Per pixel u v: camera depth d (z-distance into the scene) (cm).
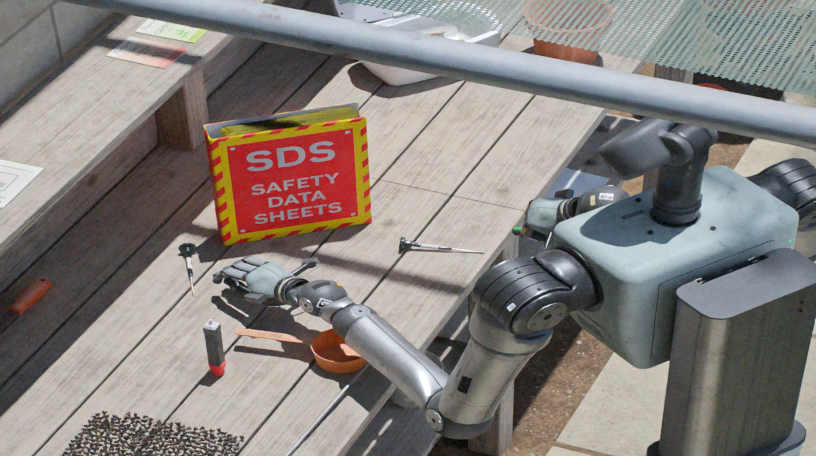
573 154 389.7
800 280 284.2
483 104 400.9
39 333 347.5
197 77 380.7
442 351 417.0
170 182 382.0
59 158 325.4
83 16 353.3
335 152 354.3
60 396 334.6
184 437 326.1
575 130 393.1
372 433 394.7
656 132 277.6
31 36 339.9
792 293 282.5
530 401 443.5
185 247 362.7
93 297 355.1
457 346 417.7
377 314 331.3
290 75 410.6
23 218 312.8
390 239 366.6
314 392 334.2
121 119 333.9
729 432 301.9
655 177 492.1
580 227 290.0
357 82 408.0
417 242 365.9
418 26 414.8
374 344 323.9
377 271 359.3
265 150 349.9
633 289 283.1
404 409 400.0
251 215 361.5
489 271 287.8
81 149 327.3
